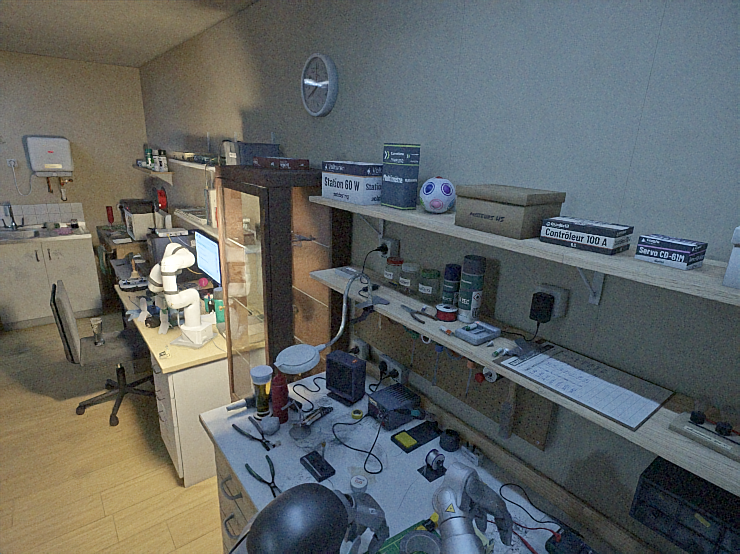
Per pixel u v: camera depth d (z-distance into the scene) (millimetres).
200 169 3330
